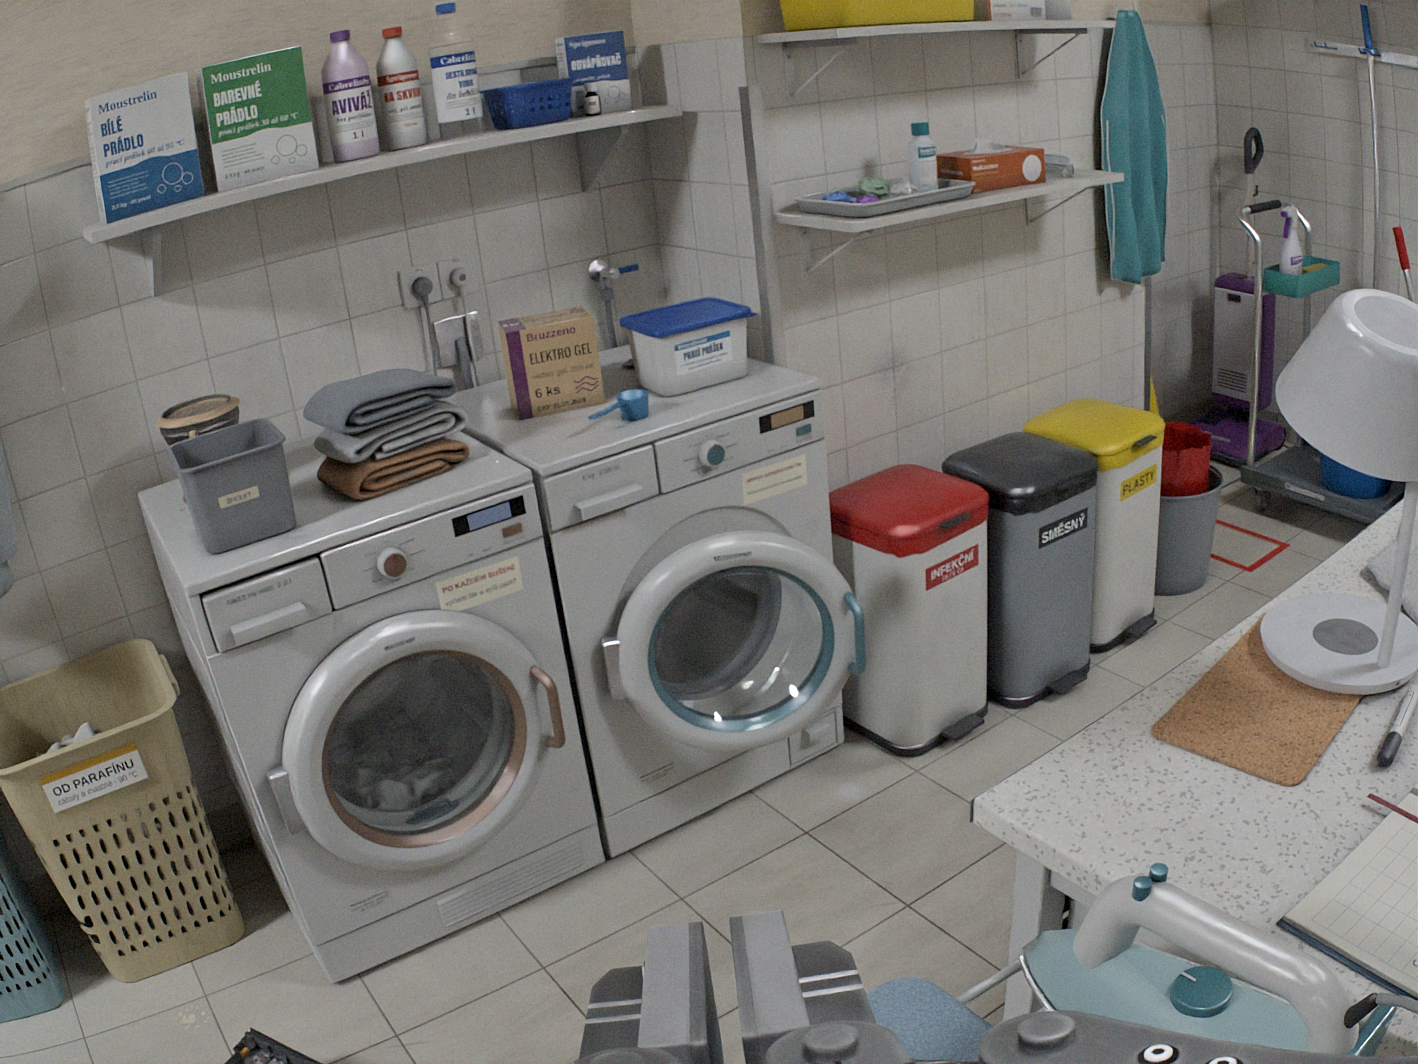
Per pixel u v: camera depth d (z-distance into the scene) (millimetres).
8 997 1774
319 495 1900
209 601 1641
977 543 2398
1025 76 2542
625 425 2055
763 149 2200
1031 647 2544
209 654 1670
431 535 1829
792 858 2219
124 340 1981
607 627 2082
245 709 1724
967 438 2761
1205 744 975
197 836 1965
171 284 2006
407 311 2303
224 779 2339
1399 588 969
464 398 2326
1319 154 3378
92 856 1934
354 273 2215
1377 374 885
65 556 2018
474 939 2077
